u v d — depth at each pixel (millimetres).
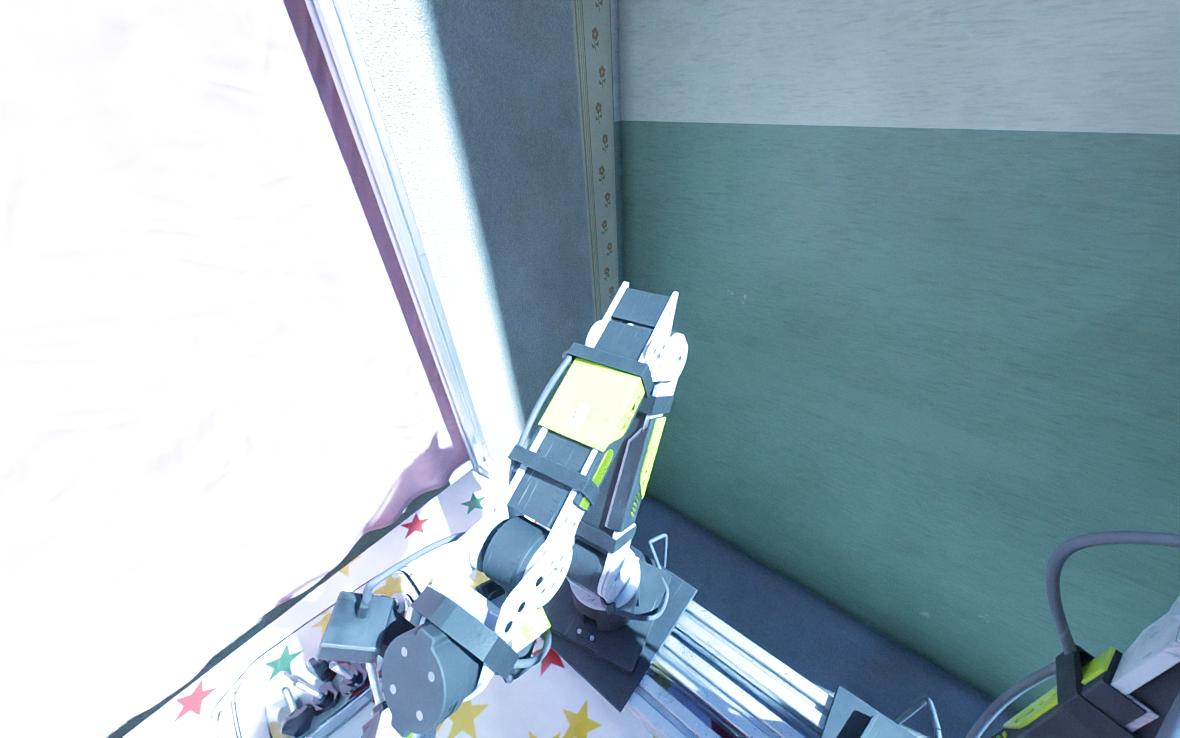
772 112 845
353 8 590
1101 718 233
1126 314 676
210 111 438
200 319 492
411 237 594
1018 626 1063
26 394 408
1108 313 688
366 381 672
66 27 352
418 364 732
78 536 475
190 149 431
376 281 625
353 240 580
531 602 325
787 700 511
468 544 346
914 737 472
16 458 420
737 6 795
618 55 981
